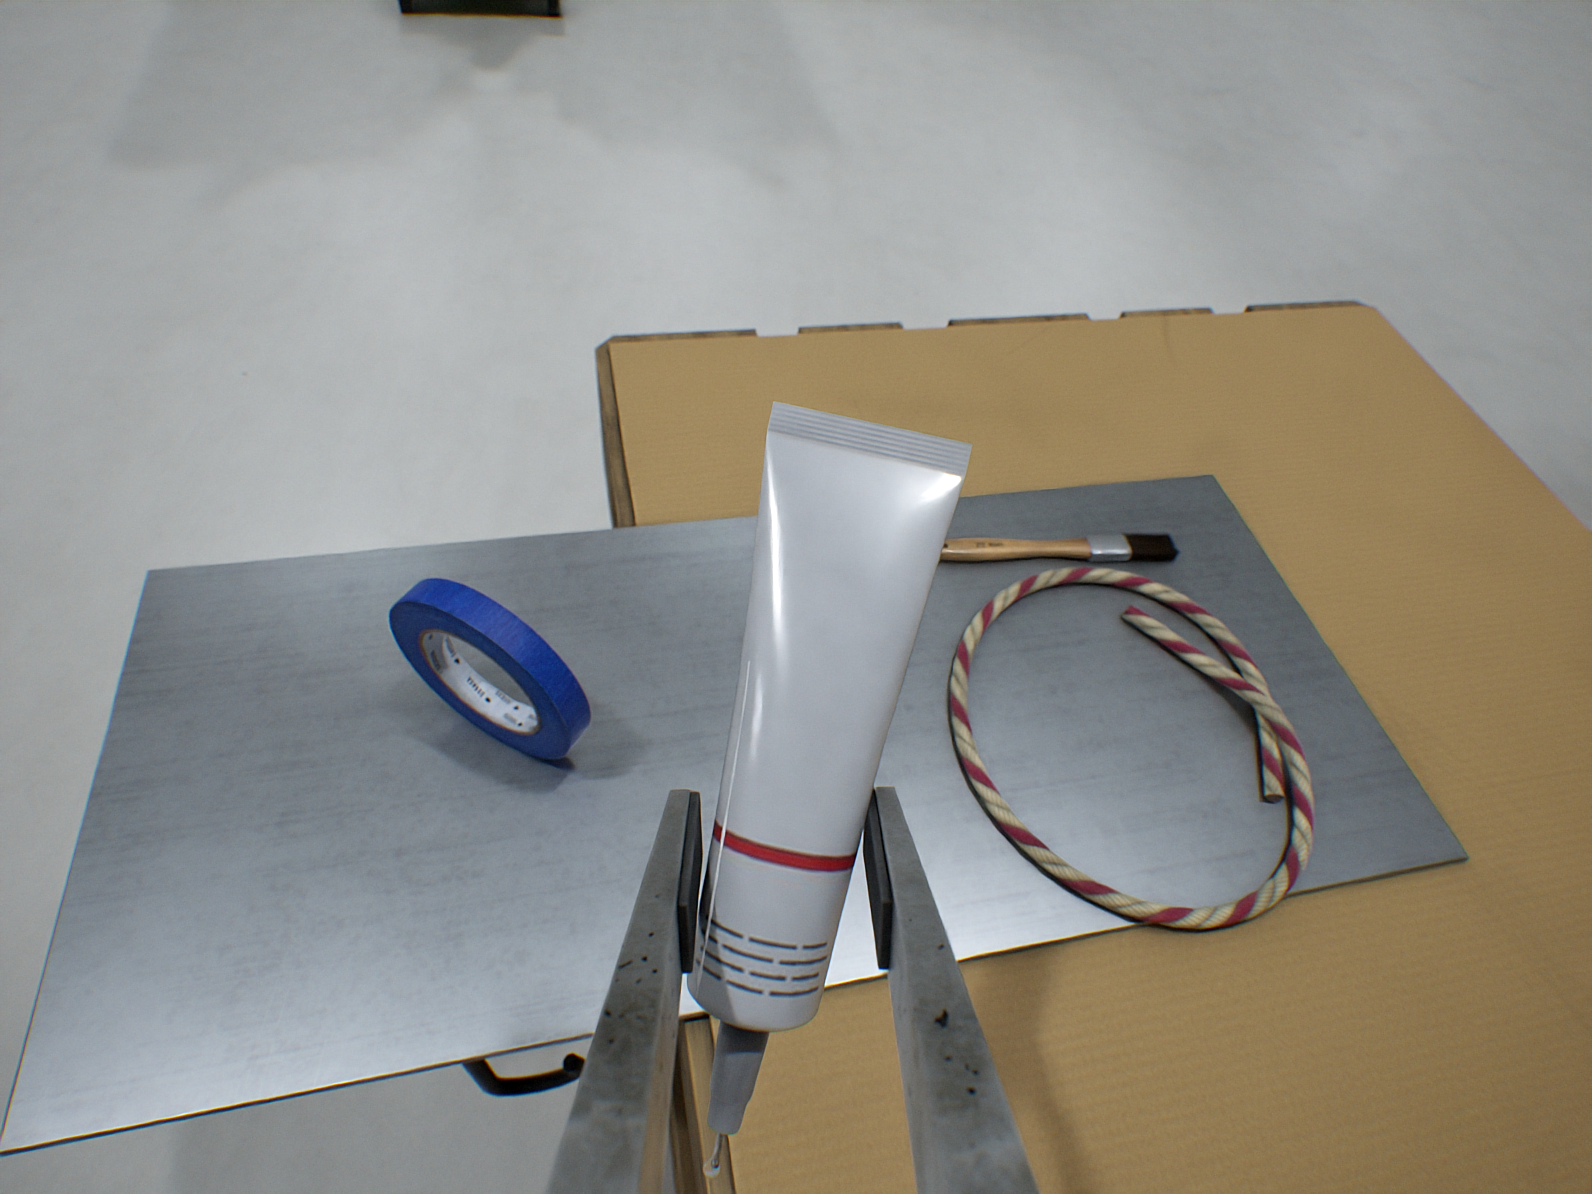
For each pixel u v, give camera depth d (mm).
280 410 1917
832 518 194
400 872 497
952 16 3592
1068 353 855
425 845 507
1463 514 771
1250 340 898
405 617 491
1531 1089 492
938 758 572
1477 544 750
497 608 464
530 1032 455
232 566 608
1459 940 539
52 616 1565
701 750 559
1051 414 798
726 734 568
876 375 807
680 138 2787
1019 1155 122
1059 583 665
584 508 1834
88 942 460
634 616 616
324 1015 451
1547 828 592
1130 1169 450
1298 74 3582
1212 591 681
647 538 659
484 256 2319
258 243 2259
